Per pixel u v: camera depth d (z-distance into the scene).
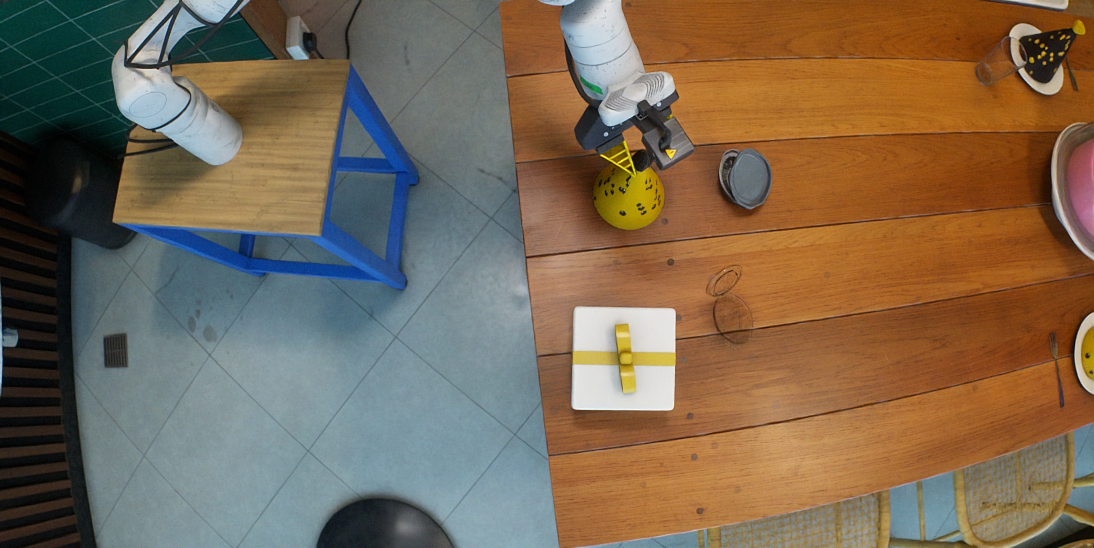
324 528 1.693
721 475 1.012
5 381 1.395
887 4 1.127
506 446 1.748
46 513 1.464
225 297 1.792
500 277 1.806
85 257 1.803
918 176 1.080
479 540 1.713
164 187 1.091
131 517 1.697
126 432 1.733
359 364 1.772
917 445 1.018
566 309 1.044
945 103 1.101
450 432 1.751
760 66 1.102
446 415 1.757
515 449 1.747
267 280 1.799
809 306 1.048
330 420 1.751
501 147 1.854
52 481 1.524
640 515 1.003
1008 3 1.158
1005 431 1.020
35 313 1.569
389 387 1.765
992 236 1.068
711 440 1.019
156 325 1.778
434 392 1.765
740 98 1.093
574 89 1.092
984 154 1.089
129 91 0.773
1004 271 1.059
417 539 1.678
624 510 1.004
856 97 1.098
